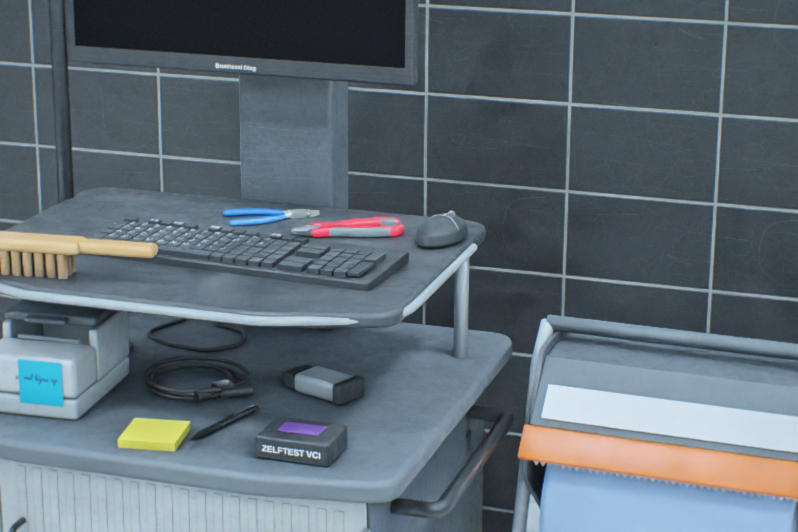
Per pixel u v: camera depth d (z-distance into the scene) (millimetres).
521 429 3277
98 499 2477
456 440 2740
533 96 3101
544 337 2789
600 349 2770
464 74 3127
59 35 2746
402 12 2578
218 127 3297
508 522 3336
